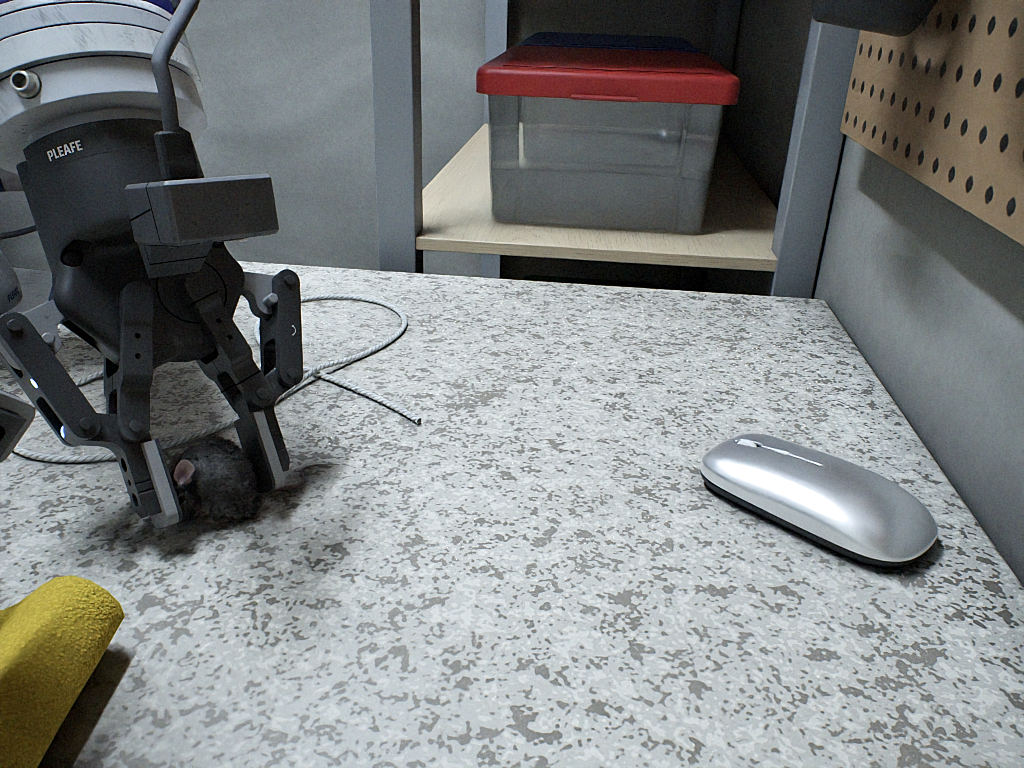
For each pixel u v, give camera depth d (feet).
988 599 1.216
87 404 1.174
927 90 1.591
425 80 4.881
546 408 1.712
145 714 0.979
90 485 1.405
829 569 1.264
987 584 1.247
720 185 3.422
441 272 5.355
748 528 1.352
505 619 1.139
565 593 1.192
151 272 1.189
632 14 4.623
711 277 4.682
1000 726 1.007
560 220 2.833
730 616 1.161
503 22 4.508
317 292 2.300
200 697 1.003
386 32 2.347
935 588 1.234
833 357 2.003
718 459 1.425
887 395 1.822
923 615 1.179
